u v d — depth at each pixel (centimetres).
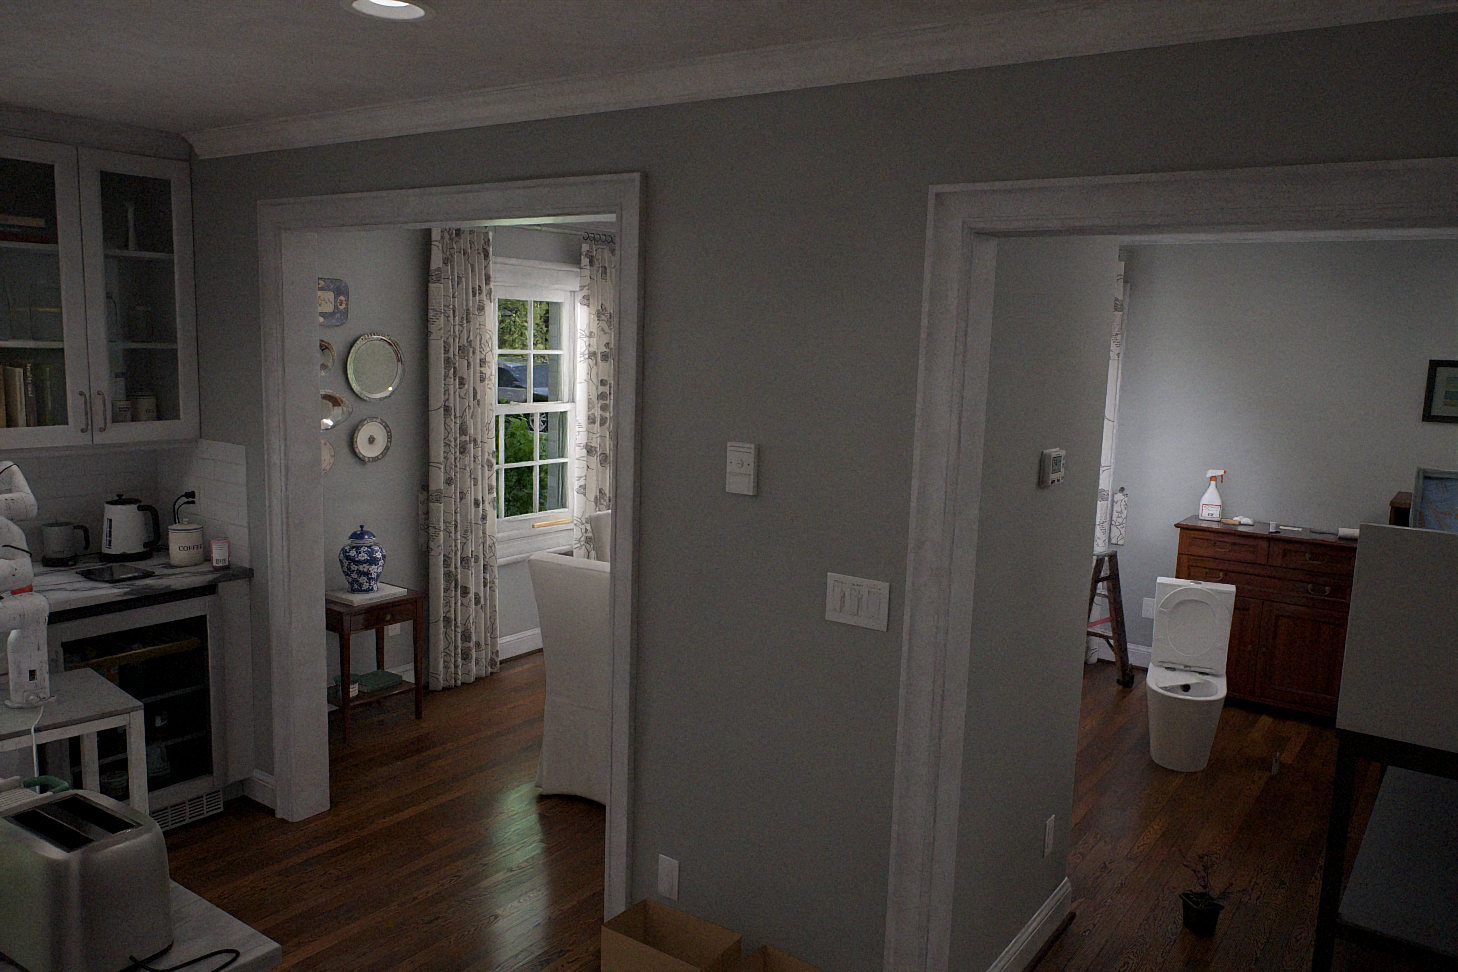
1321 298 551.1
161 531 432.9
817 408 253.1
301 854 374.4
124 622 361.1
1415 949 298.7
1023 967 316.6
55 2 226.4
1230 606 486.4
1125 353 609.5
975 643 261.4
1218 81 197.3
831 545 254.6
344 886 354.2
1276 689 542.7
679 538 280.9
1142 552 615.2
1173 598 492.5
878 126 237.0
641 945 262.7
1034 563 289.6
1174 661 492.2
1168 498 604.1
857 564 251.1
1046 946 330.0
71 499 404.6
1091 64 209.9
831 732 259.9
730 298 264.1
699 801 286.0
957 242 227.7
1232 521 552.9
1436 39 178.1
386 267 506.7
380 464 516.3
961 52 222.4
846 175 242.6
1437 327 524.1
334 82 294.1
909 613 241.6
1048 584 301.1
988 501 258.0
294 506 383.2
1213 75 197.7
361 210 339.5
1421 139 180.6
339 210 345.8
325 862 369.4
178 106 335.6
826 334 249.7
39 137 355.1
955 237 227.8
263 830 390.9
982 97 222.9
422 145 322.4
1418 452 533.7
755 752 273.7
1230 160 197.5
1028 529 282.8
